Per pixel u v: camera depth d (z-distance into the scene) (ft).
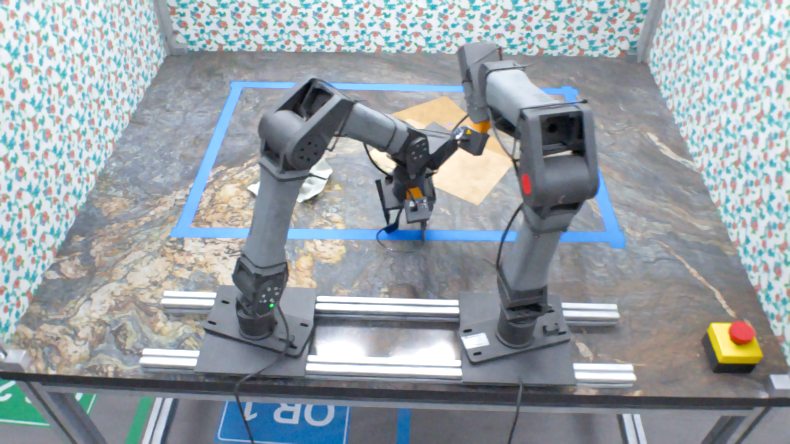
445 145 3.744
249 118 5.296
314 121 2.853
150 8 5.640
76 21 4.377
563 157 2.621
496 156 4.892
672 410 3.579
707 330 3.585
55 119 4.156
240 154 4.952
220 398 3.696
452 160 4.862
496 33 5.855
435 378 3.466
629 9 5.623
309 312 3.700
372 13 5.770
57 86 4.166
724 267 4.069
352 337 3.714
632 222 4.375
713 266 4.076
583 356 3.602
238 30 5.946
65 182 4.305
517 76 3.043
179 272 4.083
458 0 5.645
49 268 4.113
